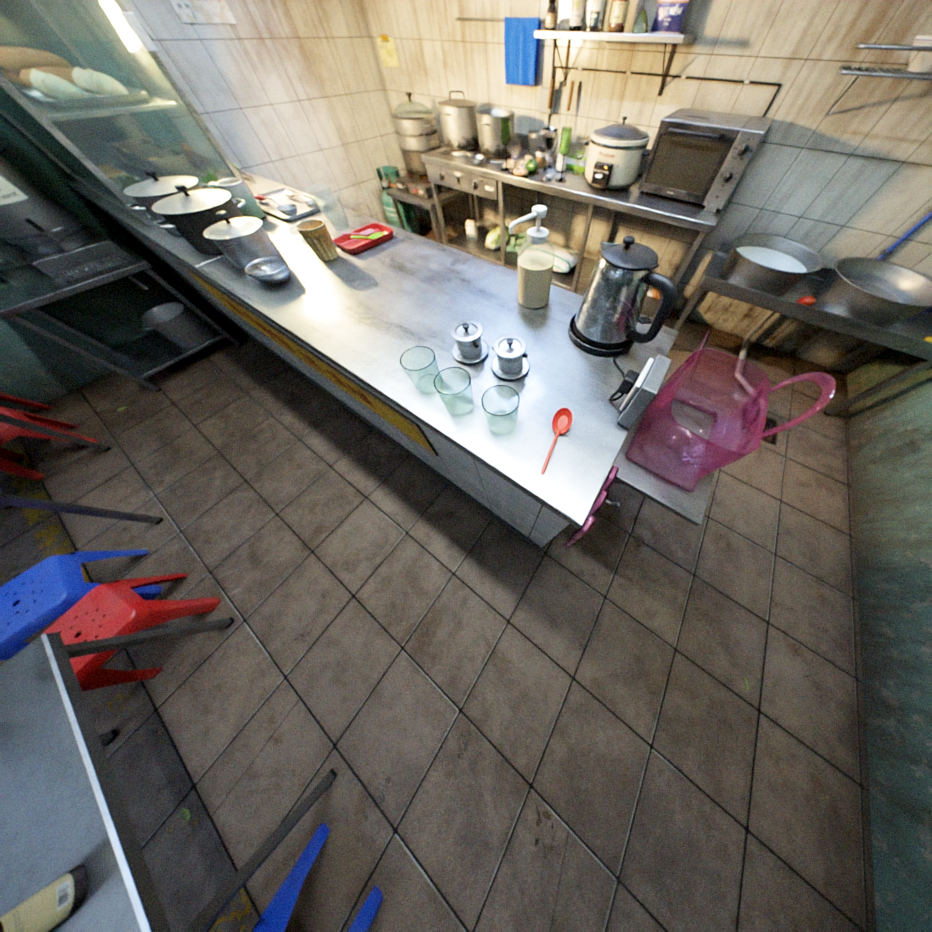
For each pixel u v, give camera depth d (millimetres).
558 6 1368
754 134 1076
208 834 750
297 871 656
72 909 417
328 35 1780
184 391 1632
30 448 1407
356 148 2193
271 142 1799
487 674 940
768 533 1215
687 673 948
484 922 682
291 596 1060
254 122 1700
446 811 776
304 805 697
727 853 743
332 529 1202
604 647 985
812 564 1146
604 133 1294
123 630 814
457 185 1832
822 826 769
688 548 1176
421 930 674
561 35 1283
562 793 797
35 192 1160
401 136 1915
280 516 1231
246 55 1559
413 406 555
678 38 1109
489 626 1015
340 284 807
